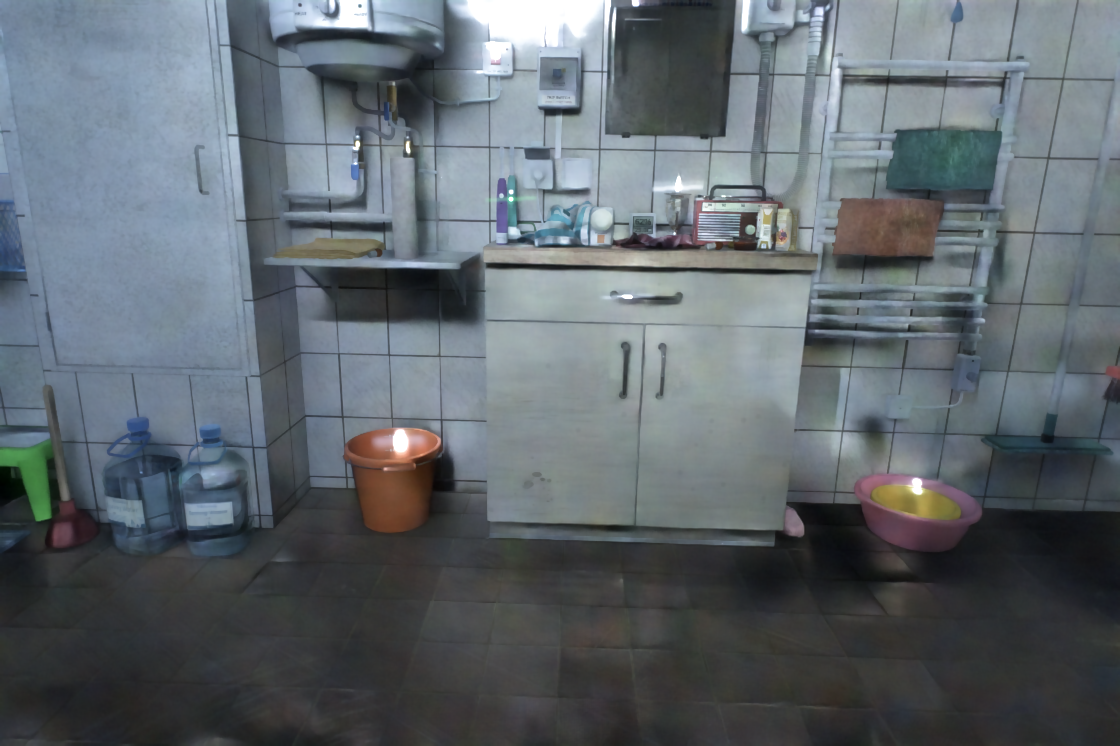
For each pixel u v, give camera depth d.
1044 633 1.550
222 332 1.812
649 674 1.392
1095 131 1.890
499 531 1.928
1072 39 1.835
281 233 1.953
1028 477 2.144
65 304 1.806
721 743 1.219
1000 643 1.512
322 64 1.575
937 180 1.834
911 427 2.115
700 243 1.794
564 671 1.395
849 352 2.063
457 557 1.822
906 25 1.839
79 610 1.563
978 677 1.402
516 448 1.795
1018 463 2.134
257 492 1.930
